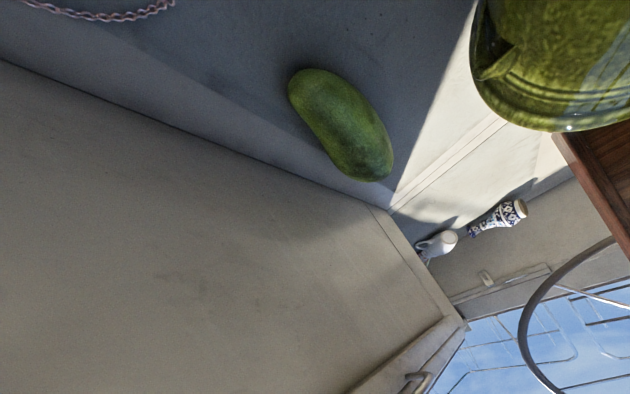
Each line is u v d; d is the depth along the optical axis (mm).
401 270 373
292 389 147
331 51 170
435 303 414
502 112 170
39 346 85
